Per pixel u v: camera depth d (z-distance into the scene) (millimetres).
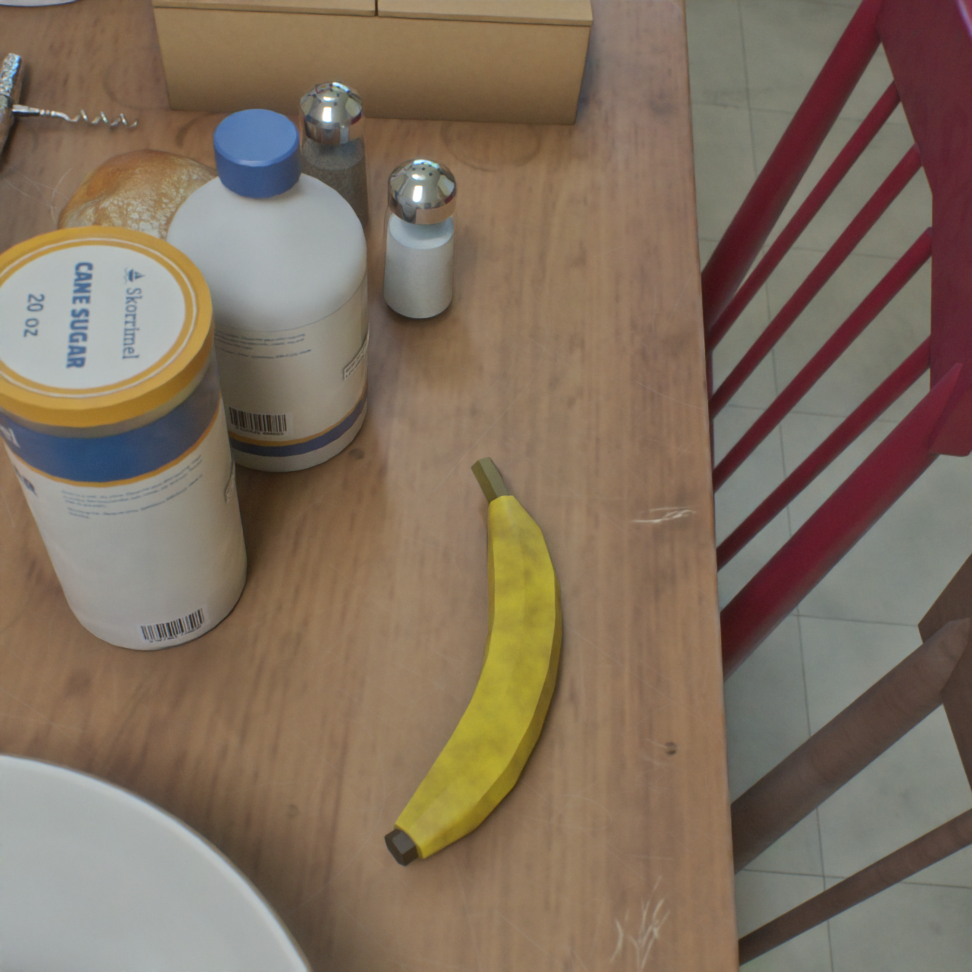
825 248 1804
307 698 526
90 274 425
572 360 646
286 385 535
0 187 679
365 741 518
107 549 463
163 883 410
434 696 532
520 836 501
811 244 1806
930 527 1539
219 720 517
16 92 705
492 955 474
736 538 849
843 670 1415
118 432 409
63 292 420
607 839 503
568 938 480
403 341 643
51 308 415
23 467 435
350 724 521
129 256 432
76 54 747
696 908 491
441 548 574
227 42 690
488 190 712
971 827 525
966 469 1596
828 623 1448
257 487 584
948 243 670
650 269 688
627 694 541
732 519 1519
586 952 478
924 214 1865
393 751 516
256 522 573
